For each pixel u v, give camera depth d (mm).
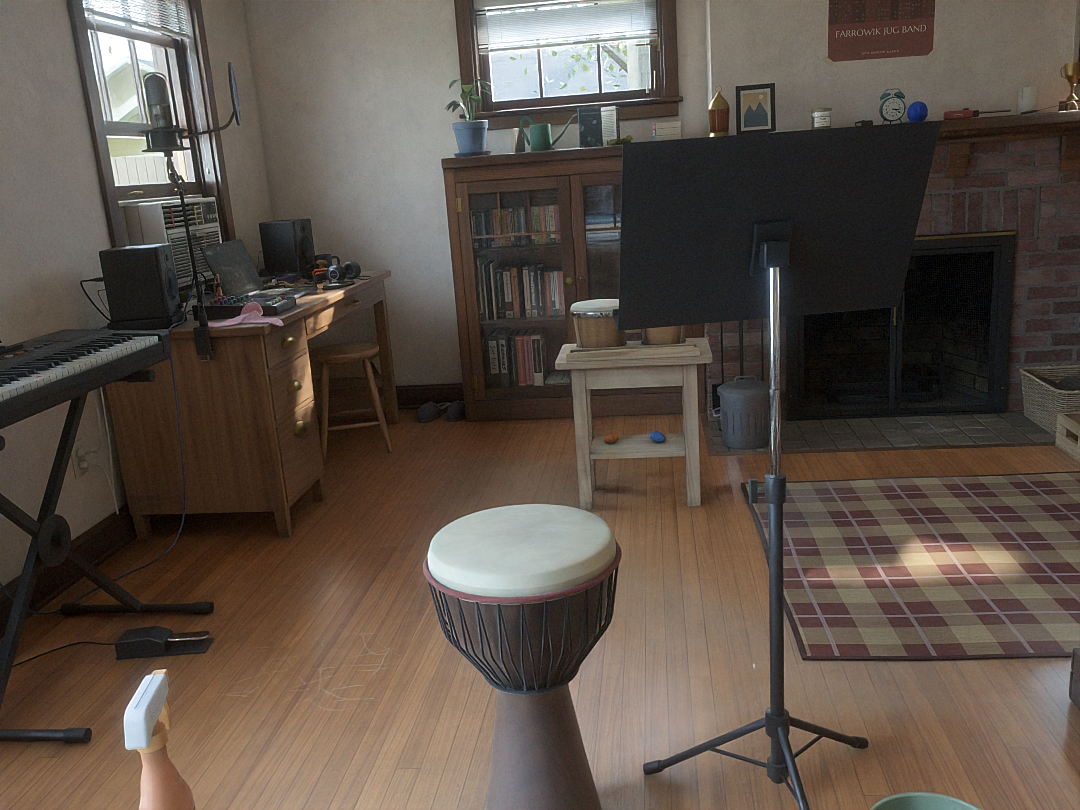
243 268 3733
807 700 2062
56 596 2880
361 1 4407
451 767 1920
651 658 2281
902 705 2018
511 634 1465
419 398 4858
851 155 1433
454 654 2367
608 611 1541
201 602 2693
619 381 3164
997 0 3859
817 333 4044
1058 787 1733
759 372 4136
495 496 3482
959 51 3924
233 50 4337
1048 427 3735
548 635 1470
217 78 4164
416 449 4148
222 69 4217
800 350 4066
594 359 3106
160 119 2278
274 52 4513
